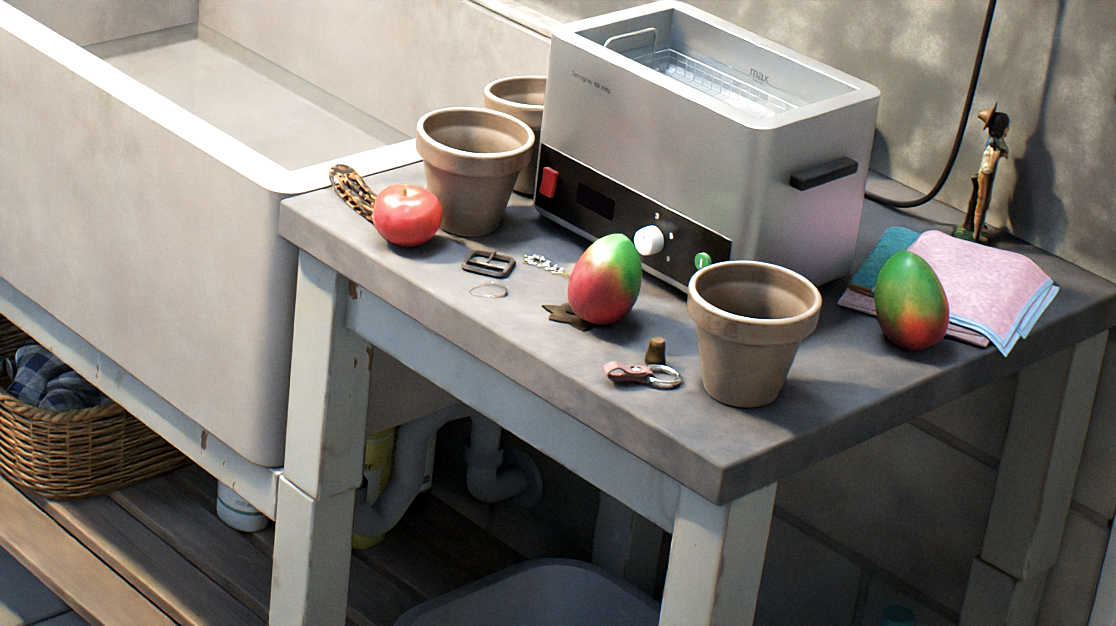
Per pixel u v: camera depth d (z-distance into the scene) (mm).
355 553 3099
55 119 2722
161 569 3010
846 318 2246
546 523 3111
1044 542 2412
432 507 3194
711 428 2039
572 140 2327
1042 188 2402
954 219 2470
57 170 2737
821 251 2256
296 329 2454
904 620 2545
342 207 2397
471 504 3226
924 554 2617
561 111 2332
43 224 2783
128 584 2974
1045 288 2314
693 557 2056
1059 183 2384
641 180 2263
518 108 2399
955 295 2252
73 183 2715
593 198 2315
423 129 2341
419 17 3035
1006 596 2431
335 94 3195
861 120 2230
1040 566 2425
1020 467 2393
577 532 3065
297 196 2414
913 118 2518
